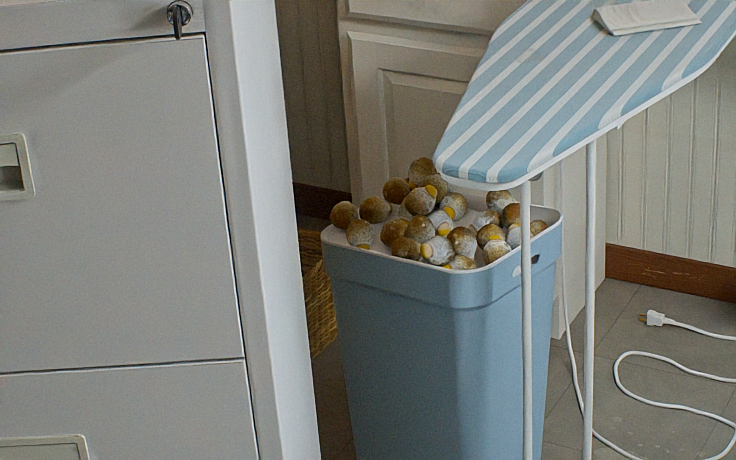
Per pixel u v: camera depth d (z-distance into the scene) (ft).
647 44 6.895
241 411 4.322
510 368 7.860
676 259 10.262
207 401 4.301
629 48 6.864
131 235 4.029
